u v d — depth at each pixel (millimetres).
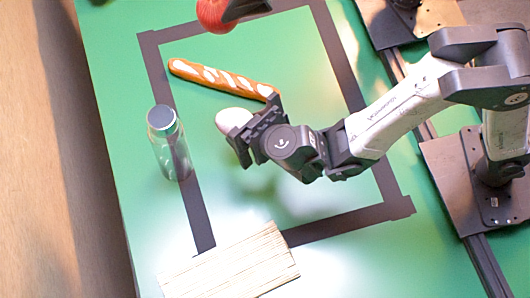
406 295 1021
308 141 831
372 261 1045
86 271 1238
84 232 1314
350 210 1082
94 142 1779
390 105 775
